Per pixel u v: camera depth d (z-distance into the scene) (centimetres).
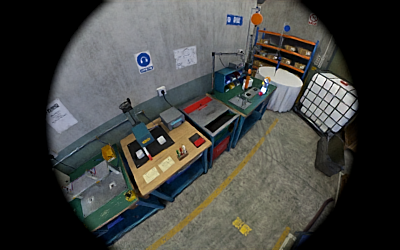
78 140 76.1
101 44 57.9
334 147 141.9
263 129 224.4
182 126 121.7
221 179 159.6
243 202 134.6
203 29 105.9
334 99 156.9
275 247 89.4
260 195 138.7
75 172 79.8
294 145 191.9
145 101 109.7
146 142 85.7
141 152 95.4
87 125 77.8
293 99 234.1
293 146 190.6
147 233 107.6
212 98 155.3
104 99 79.7
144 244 97.5
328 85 162.4
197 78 142.1
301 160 168.6
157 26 76.8
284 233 98.9
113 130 99.2
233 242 101.0
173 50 99.2
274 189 141.9
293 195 131.2
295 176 150.7
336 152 134.8
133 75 87.6
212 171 169.0
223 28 121.4
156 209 118.3
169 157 96.0
